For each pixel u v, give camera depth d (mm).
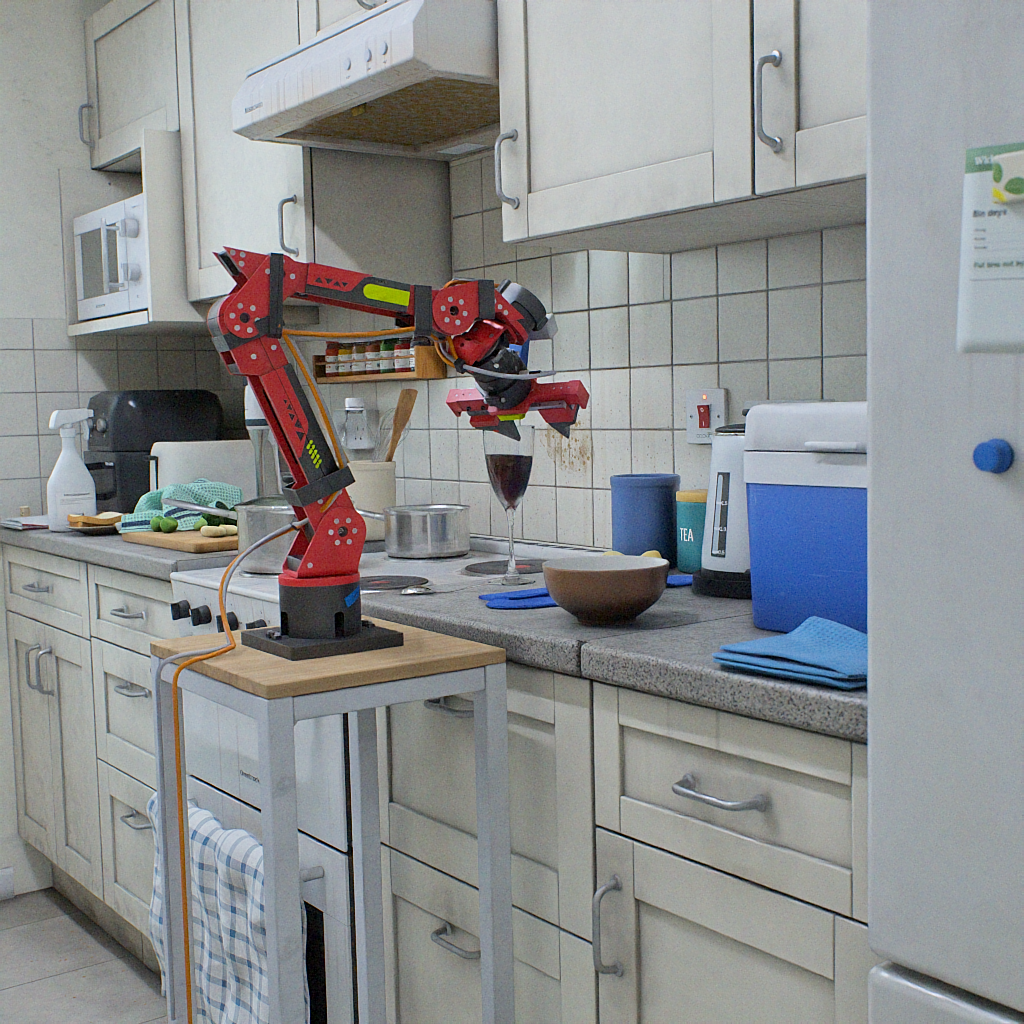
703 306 2097
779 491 1449
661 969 1411
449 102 2160
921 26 1007
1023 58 943
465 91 2087
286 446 1560
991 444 965
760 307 2002
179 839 1487
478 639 1594
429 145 2496
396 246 2561
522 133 1913
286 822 1369
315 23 2364
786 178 1528
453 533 2385
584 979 1506
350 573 1546
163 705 1607
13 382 3219
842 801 1198
